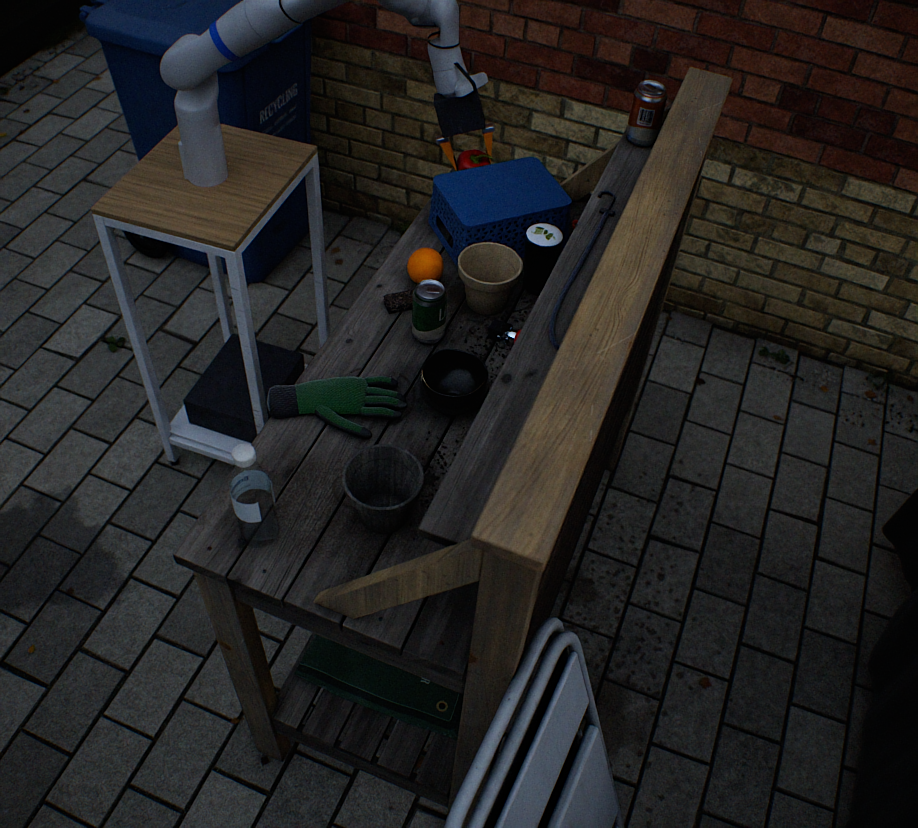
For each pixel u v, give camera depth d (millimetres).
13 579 2362
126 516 2516
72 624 2287
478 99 1957
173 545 2464
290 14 1637
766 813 2059
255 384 2207
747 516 2636
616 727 2188
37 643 2245
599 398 1182
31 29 4180
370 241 3382
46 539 2456
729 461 2769
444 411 1593
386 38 2883
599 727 1590
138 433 2716
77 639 2261
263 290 3168
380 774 1879
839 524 2632
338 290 3193
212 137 1932
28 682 2173
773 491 2705
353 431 1576
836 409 2946
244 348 2118
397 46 2890
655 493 2675
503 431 1293
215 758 2088
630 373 1969
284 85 2789
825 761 2149
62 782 2017
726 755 2152
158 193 1989
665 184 1516
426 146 3130
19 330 2979
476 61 2820
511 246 1909
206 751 2092
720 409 2914
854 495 2707
